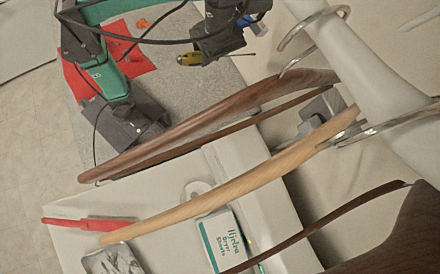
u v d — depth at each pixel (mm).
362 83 95
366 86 93
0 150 1648
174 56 836
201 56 527
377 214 389
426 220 182
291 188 699
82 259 560
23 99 1817
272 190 482
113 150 714
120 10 319
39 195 1514
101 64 422
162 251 591
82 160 704
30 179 1560
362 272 145
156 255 587
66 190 1531
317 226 249
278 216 458
